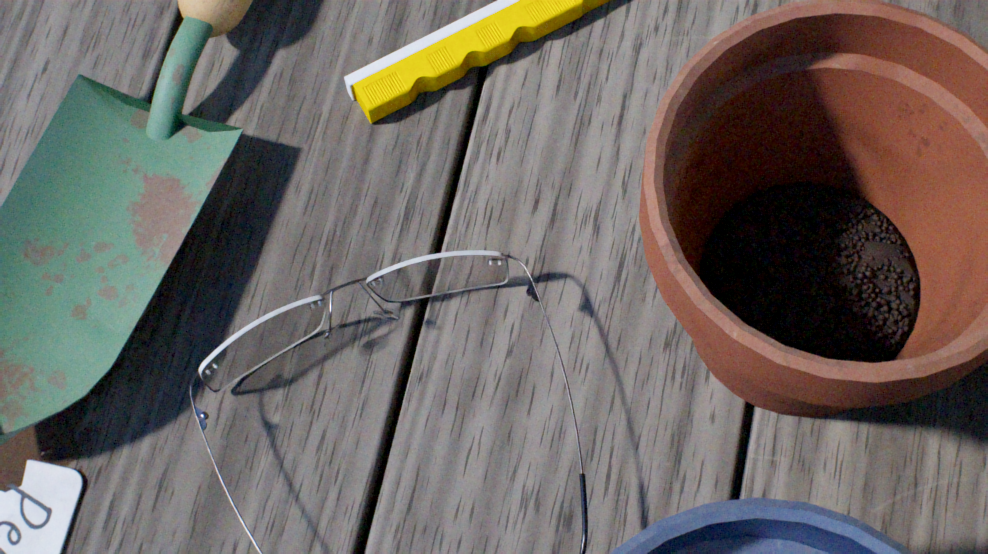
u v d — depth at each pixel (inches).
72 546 21.36
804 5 19.22
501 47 23.83
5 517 21.46
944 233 20.82
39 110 24.04
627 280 22.68
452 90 23.98
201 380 22.25
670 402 21.94
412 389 22.11
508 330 22.42
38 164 22.70
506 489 21.51
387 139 23.68
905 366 17.37
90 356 21.63
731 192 21.73
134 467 21.77
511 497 21.46
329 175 23.47
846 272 21.16
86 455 21.86
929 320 20.76
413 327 22.58
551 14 23.89
